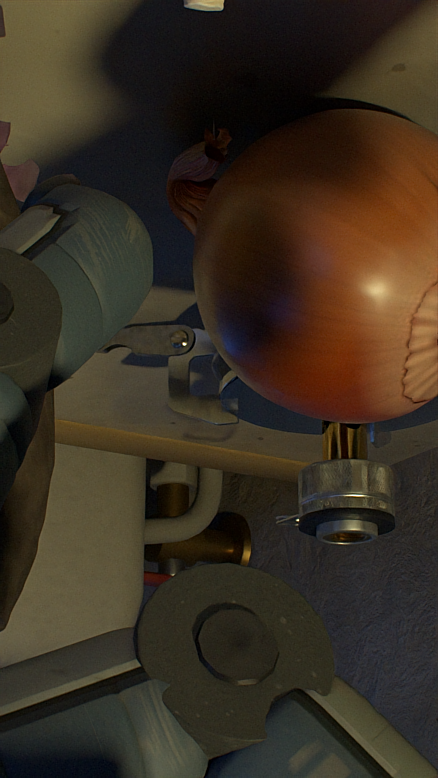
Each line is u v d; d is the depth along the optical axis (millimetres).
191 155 421
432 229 376
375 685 918
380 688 913
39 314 171
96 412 656
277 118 420
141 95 408
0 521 267
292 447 703
